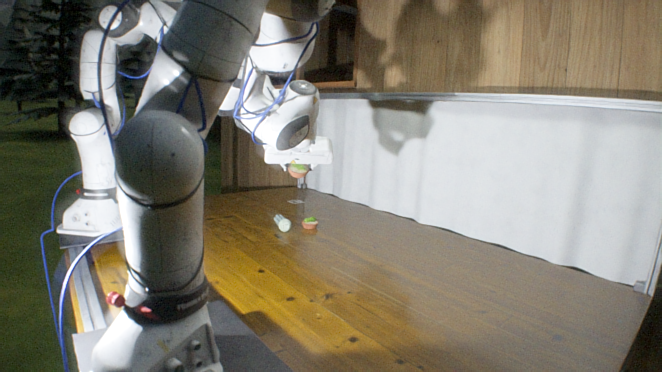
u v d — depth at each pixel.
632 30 1.042
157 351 0.461
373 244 1.308
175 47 0.441
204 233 1.320
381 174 1.774
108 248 1.107
